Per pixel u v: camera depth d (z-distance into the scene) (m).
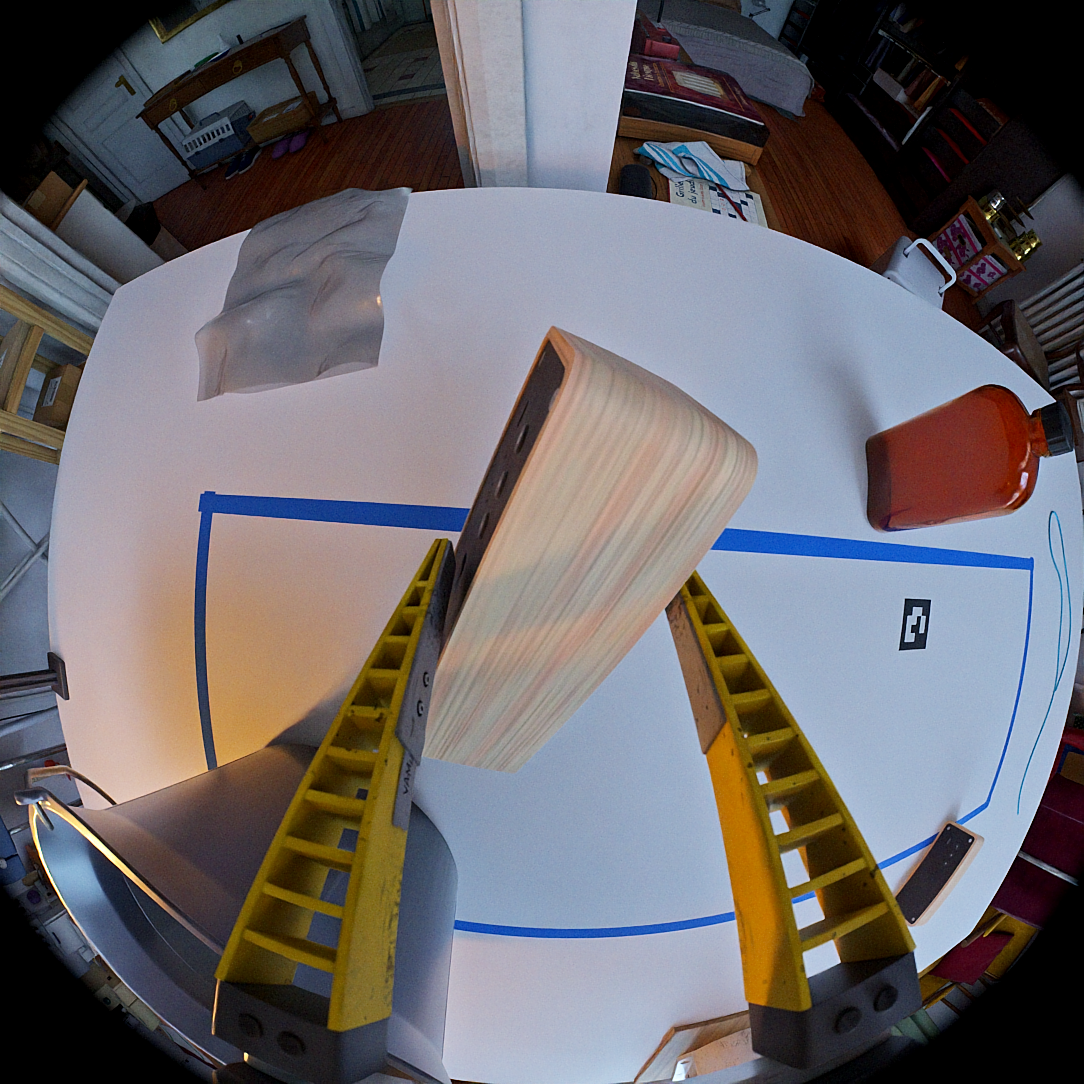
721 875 0.265
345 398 0.305
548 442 0.073
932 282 0.757
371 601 0.290
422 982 0.117
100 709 0.275
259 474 0.299
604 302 0.311
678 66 0.504
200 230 1.232
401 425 0.302
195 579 0.291
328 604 0.290
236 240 0.328
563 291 0.312
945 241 1.068
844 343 0.311
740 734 0.062
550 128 0.320
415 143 1.245
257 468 0.300
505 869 0.269
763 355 0.308
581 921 0.262
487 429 0.301
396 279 0.315
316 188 1.226
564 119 0.305
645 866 0.268
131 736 0.274
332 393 0.305
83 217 0.311
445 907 0.201
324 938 0.100
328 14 0.548
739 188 0.576
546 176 0.403
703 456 0.076
